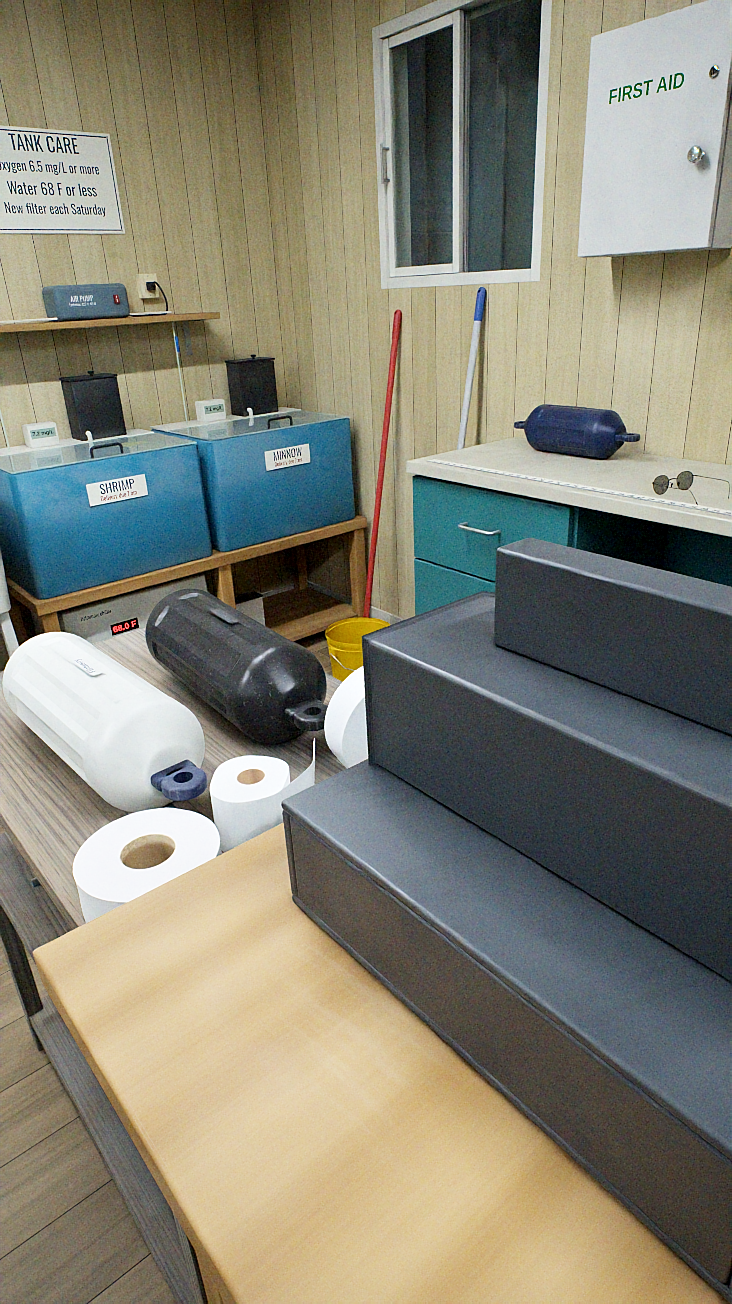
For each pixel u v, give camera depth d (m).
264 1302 0.368
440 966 0.460
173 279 2.944
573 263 2.187
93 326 2.651
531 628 0.504
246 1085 0.470
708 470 1.963
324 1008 0.518
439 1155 0.427
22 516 2.375
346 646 2.732
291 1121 0.448
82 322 2.625
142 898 0.621
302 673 0.998
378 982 0.535
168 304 2.961
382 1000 0.522
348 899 0.526
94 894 0.721
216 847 0.775
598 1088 0.380
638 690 0.453
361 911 0.517
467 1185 0.412
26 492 2.355
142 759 0.854
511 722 0.465
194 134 2.833
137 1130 0.449
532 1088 0.425
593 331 2.205
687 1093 0.347
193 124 2.820
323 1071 0.476
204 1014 0.518
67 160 2.597
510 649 0.525
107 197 2.709
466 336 2.562
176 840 0.788
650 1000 0.393
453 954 0.445
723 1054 0.364
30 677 1.014
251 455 2.809
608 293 2.135
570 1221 0.394
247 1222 0.400
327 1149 0.433
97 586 2.591
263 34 2.853
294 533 3.036
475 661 0.515
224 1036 0.502
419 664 0.518
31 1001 1.513
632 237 1.884
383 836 0.520
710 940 0.400
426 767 0.547
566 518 1.897
